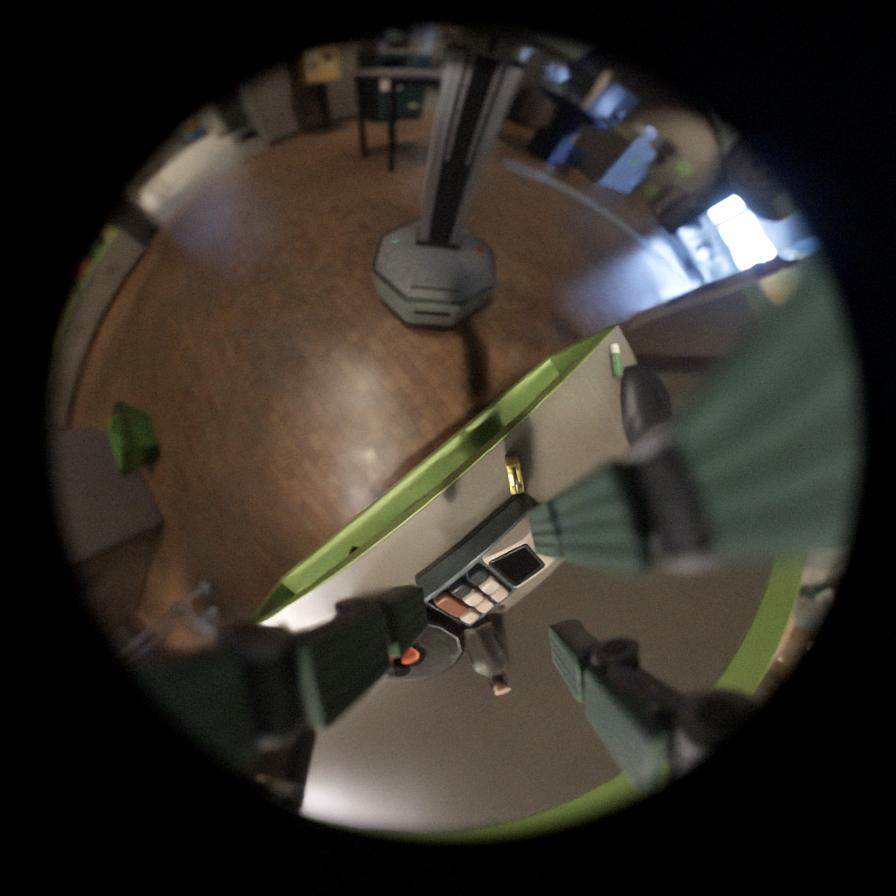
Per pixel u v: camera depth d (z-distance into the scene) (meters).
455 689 0.123
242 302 0.618
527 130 1.039
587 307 1.094
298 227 0.648
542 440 0.199
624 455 0.235
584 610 0.141
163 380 0.464
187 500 0.547
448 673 0.147
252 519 0.684
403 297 0.590
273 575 0.701
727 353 0.178
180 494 0.529
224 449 0.641
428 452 0.886
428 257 0.599
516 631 0.166
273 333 0.692
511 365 0.963
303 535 0.756
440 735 0.068
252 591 0.651
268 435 0.712
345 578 0.157
